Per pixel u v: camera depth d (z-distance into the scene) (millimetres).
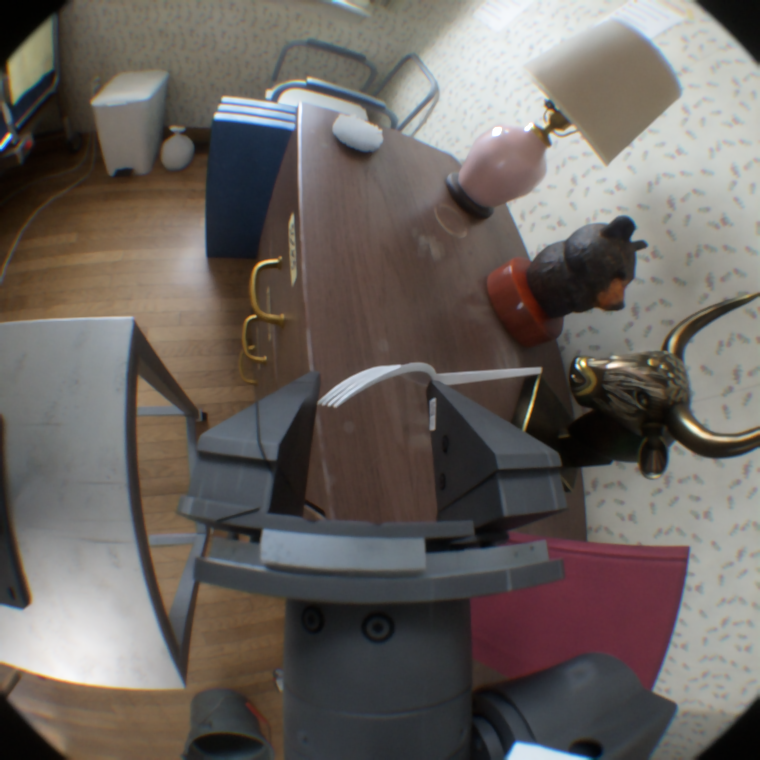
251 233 908
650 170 276
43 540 122
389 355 296
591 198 387
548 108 257
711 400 255
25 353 145
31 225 556
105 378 190
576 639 146
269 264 388
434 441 150
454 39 540
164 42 444
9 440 123
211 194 684
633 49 106
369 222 328
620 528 375
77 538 144
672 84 113
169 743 355
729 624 134
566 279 320
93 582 139
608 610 138
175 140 814
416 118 779
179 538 584
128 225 815
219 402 900
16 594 77
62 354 169
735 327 214
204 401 875
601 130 213
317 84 547
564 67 178
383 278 316
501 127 319
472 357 356
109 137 590
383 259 324
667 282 303
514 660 178
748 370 199
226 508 64
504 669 180
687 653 179
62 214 647
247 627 734
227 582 53
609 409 251
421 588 58
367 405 271
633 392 224
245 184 688
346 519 236
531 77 212
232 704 527
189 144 878
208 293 951
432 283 353
